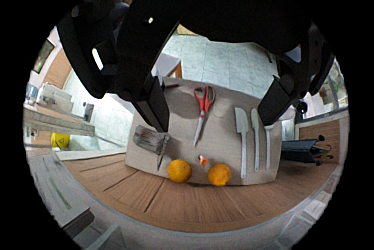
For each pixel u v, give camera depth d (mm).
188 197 200
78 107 1197
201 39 1384
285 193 157
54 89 659
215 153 298
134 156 297
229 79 1225
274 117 55
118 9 116
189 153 299
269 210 110
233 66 1269
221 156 296
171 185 253
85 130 936
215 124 314
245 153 288
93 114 1162
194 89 324
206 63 1271
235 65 1274
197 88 324
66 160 116
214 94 319
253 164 288
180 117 318
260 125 312
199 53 1310
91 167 175
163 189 219
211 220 118
